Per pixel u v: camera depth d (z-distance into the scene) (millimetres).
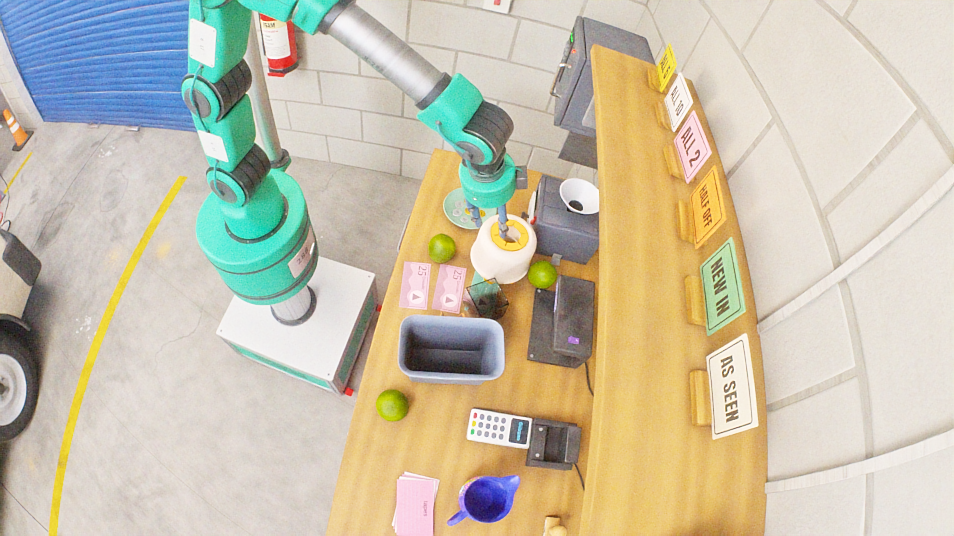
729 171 692
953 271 205
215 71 556
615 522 373
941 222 225
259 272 1011
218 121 667
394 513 762
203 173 2156
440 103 548
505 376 959
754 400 369
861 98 346
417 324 858
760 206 582
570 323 943
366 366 915
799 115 486
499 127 597
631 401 447
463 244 1121
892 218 301
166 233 1914
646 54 1153
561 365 987
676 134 726
